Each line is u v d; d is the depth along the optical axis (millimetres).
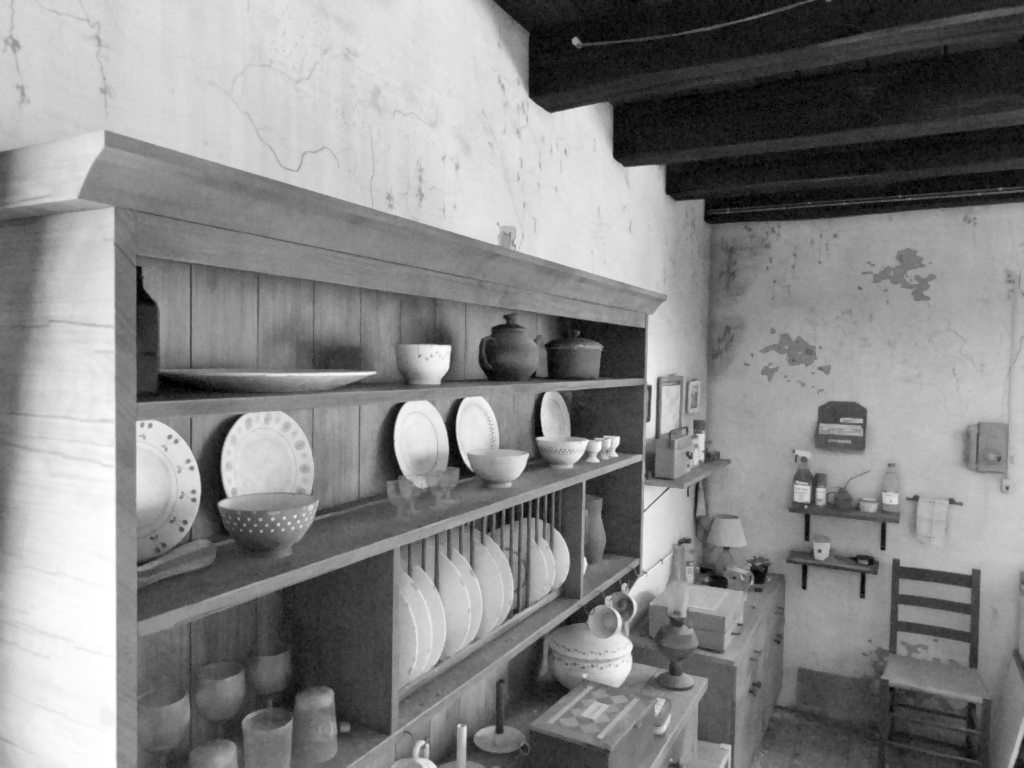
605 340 2345
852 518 3628
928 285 3628
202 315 1140
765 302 3985
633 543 2320
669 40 1927
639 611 3189
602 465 2036
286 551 1064
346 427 1443
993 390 3513
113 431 760
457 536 1557
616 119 2722
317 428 1372
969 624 3583
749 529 4057
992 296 3506
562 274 1629
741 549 4079
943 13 1647
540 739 1708
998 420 3505
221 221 859
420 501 1482
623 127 2711
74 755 806
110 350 759
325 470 1395
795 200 3733
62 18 963
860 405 3777
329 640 1260
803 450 3861
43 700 831
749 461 4046
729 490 4101
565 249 2380
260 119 1258
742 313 4042
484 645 1559
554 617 1764
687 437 3232
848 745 3617
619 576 2150
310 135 1362
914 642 3696
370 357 1501
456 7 1770
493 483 1645
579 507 1892
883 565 3751
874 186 3565
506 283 1476
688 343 3740
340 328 1418
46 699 828
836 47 1781
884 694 3316
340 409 1426
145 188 760
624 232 2875
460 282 1336
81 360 782
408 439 1600
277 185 882
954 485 3597
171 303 1092
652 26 1948
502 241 2017
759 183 3138
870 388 3758
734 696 2789
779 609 3735
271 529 1016
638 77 1984
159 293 1074
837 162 2994
